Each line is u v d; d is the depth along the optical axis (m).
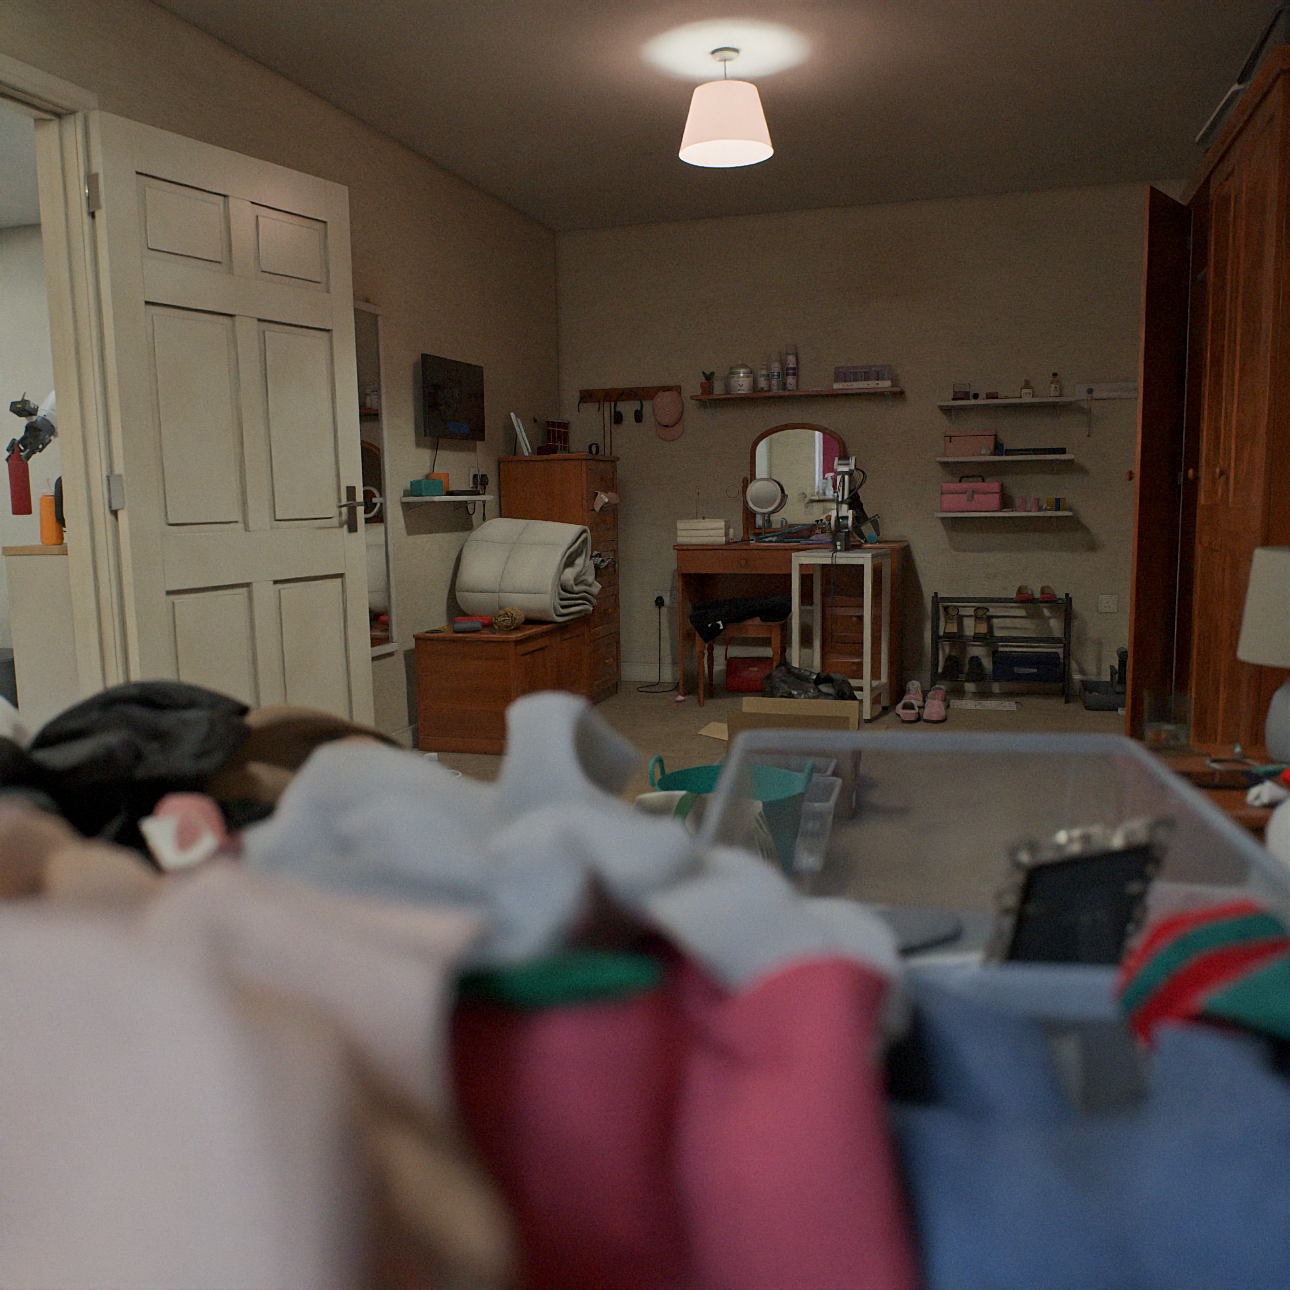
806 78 3.846
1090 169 5.010
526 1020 0.344
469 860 0.525
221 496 3.268
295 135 3.808
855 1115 0.336
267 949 0.319
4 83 2.675
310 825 0.613
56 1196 0.197
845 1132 0.331
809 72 3.790
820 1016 0.366
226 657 3.313
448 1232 0.237
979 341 5.516
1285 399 2.802
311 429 3.558
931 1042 0.534
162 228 3.048
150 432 3.043
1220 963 0.553
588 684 5.282
